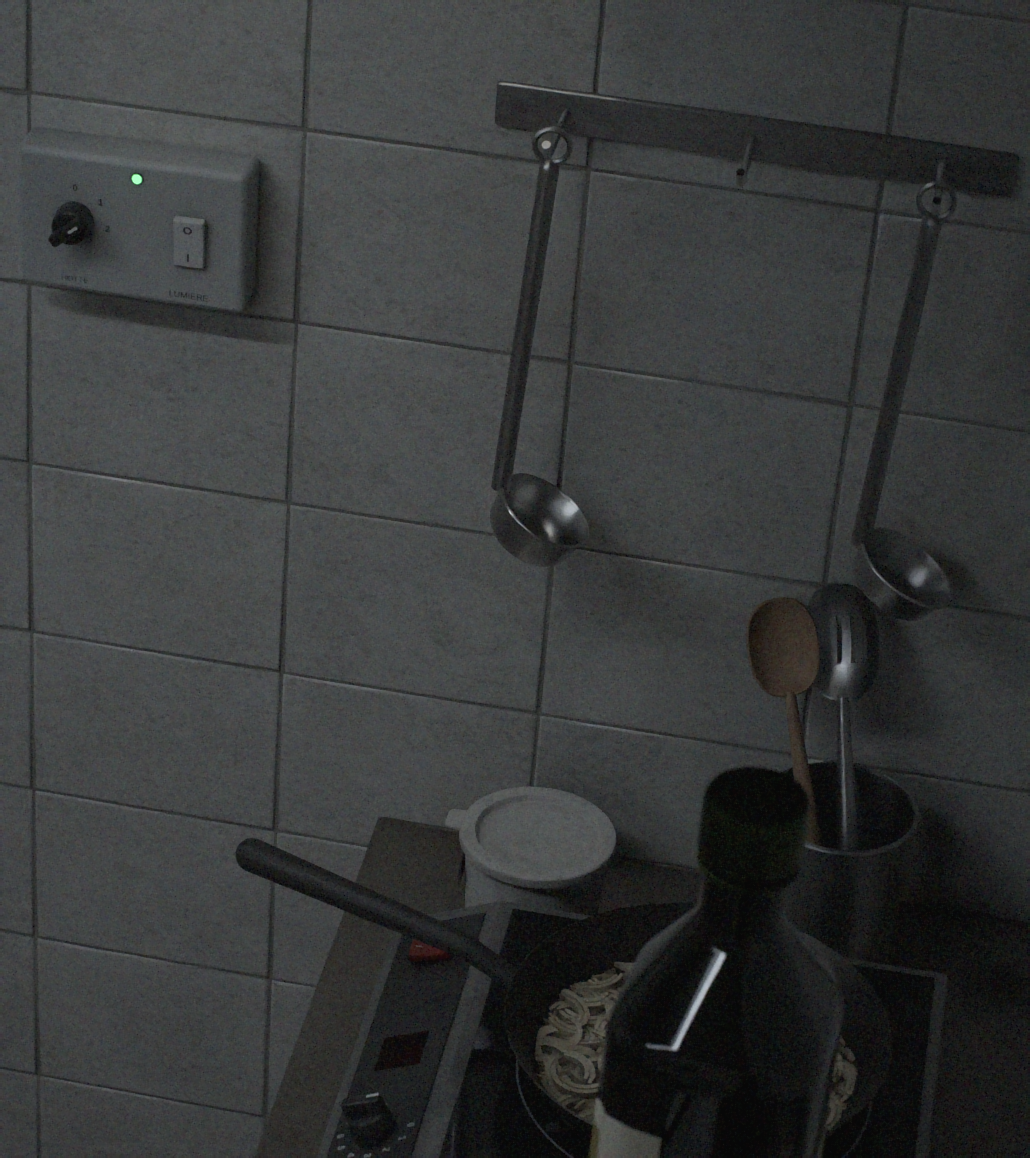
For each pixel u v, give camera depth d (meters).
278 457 2.400
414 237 2.287
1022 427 2.277
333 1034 2.319
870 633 2.367
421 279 2.303
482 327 2.314
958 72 2.151
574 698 2.462
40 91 2.280
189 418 2.397
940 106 2.165
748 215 2.232
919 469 2.309
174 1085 2.739
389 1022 2.223
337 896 2.186
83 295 2.359
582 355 2.311
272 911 2.624
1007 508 2.313
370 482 2.397
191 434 2.404
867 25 2.145
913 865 2.486
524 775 2.507
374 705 2.499
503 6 2.185
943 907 2.501
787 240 2.237
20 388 2.410
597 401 2.328
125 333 2.369
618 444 2.343
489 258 2.285
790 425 2.310
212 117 2.269
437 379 2.342
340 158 2.266
